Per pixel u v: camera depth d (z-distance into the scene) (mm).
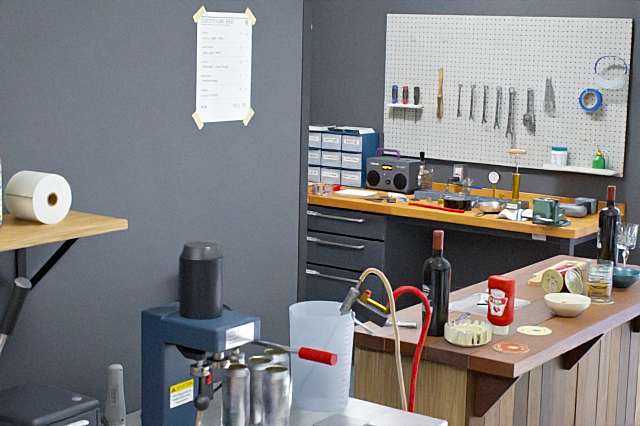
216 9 3055
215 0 3048
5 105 2540
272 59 3266
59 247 2710
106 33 2754
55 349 2735
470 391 3345
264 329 3374
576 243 5611
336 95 6893
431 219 5906
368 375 3542
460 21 6340
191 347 2524
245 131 3206
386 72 6648
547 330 3539
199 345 2508
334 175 6733
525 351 3305
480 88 6317
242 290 3272
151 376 2624
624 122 5875
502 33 6205
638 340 4401
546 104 6107
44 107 2628
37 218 2438
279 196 3361
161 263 2994
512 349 3319
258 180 3275
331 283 6335
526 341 3420
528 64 6139
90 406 2432
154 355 2610
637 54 5821
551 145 6117
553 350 3396
